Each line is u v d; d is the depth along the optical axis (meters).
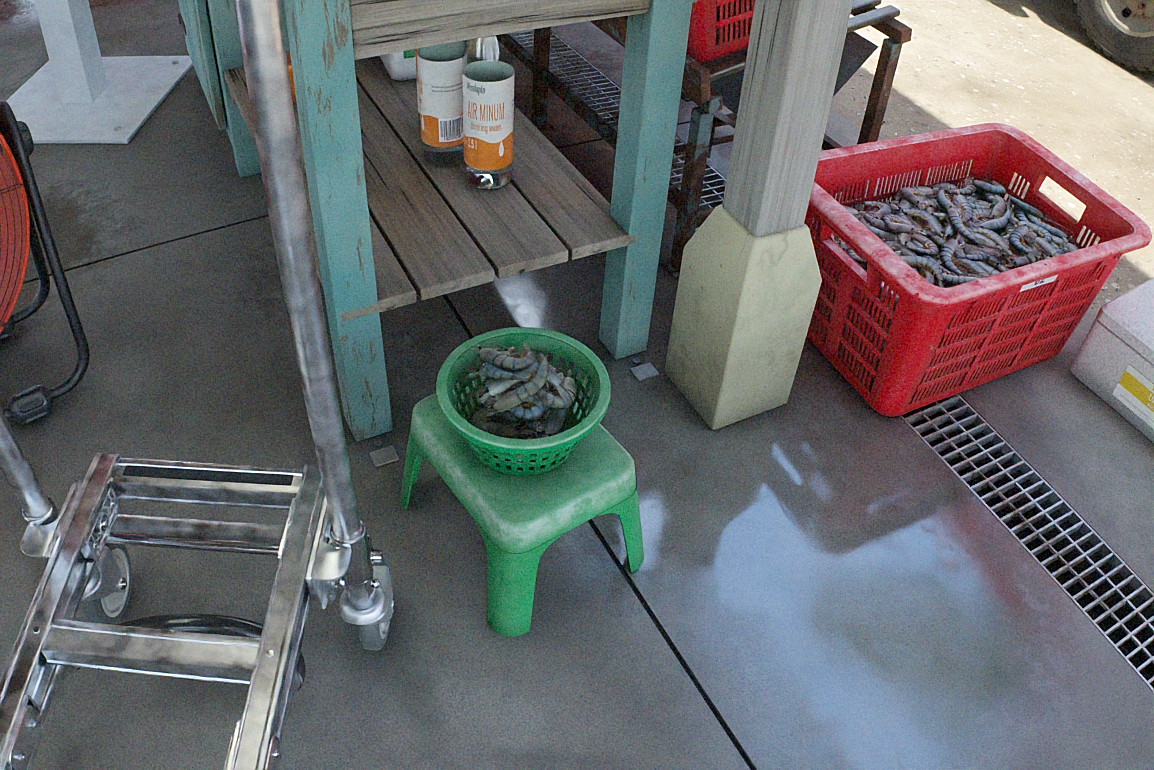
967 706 1.202
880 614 1.307
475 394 1.180
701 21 1.540
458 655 1.232
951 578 1.356
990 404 1.634
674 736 1.163
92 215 1.921
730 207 1.364
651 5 1.207
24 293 1.723
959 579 1.355
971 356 1.549
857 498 1.462
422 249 1.418
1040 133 2.447
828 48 1.147
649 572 1.345
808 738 1.166
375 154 1.614
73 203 1.953
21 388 1.537
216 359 1.614
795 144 1.239
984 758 1.146
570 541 1.377
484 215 1.490
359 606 1.105
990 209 1.684
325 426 0.884
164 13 2.742
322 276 1.314
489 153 1.489
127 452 1.448
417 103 1.757
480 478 1.195
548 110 2.317
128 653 0.905
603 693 1.203
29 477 0.967
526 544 1.163
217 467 1.091
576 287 1.805
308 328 0.798
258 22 0.601
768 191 1.277
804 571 1.357
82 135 2.149
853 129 2.352
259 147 0.676
